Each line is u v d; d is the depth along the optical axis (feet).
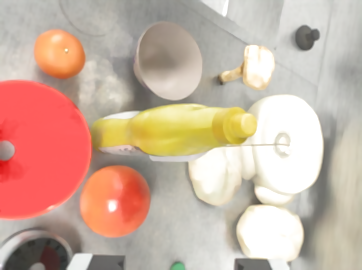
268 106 1.928
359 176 1.997
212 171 1.701
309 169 2.079
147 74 1.663
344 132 2.144
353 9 2.374
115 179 1.342
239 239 1.897
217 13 1.956
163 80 1.708
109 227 1.327
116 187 1.324
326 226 2.055
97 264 0.356
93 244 1.513
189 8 1.857
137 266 1.616
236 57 2.015
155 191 1.685
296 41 2.293
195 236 1.796
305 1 2.368
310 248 2.090
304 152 2.055
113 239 1.561
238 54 2.024
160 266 1.680
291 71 2.266
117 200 1.310
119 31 1.630
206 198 1.739
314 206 2.146
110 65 1.596
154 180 1.685
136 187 1.353
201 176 1.707
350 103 2.173
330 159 2.159
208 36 1.912
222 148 1.730
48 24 1.463
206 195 1.728
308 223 2.144
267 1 2.392
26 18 1.421
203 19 1.900
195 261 1.788
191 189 1.798
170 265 1.709
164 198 1.710
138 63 1.486
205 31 1.903
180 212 1.755
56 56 1.353
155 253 1.669
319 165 2.124
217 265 1.861
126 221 1.332
